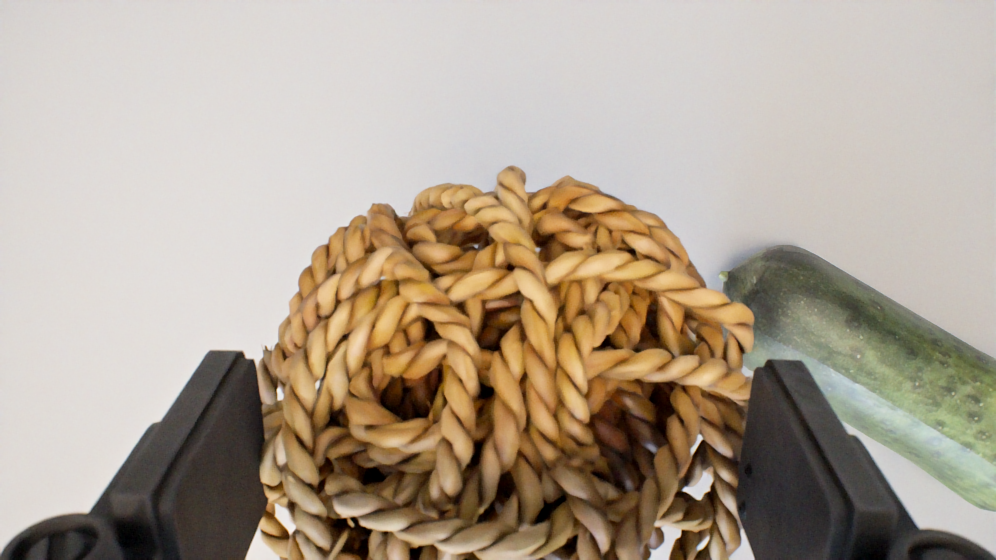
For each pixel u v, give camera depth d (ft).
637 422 0.467
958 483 1.029
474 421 0.400
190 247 1.177
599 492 0.421
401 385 0.462
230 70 1.209
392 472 0.460
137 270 1.172
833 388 1.016
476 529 0.392
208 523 0.392
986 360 1.024
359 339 0.438
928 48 1.219
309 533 0.441
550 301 0.421
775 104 1.208
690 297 0.464
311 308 0.465
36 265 1.172
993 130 1.205
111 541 0.330
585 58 1.214
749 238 1.183
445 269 0.468
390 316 0.435
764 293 1.029
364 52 1.214
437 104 1.205
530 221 0.479
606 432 0.453
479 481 0.406
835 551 0.353
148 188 1.187
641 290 0.491
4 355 1.157
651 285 0.456
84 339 1.160
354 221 0.554
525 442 0.416
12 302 1.166
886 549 0.347
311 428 0.441
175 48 1.212
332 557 0.437
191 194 1.186
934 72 1.215
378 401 0.427
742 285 1.055
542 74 1.211
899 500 0.385
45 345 1.159
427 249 0.465
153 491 0.346
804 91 1.210
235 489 0.430
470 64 1.212
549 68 1.212
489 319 0.463
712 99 1.208
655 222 0.504
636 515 0.412
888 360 0.989
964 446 0.991
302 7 1.221
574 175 1.193
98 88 1.204
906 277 1.178
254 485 0.463
